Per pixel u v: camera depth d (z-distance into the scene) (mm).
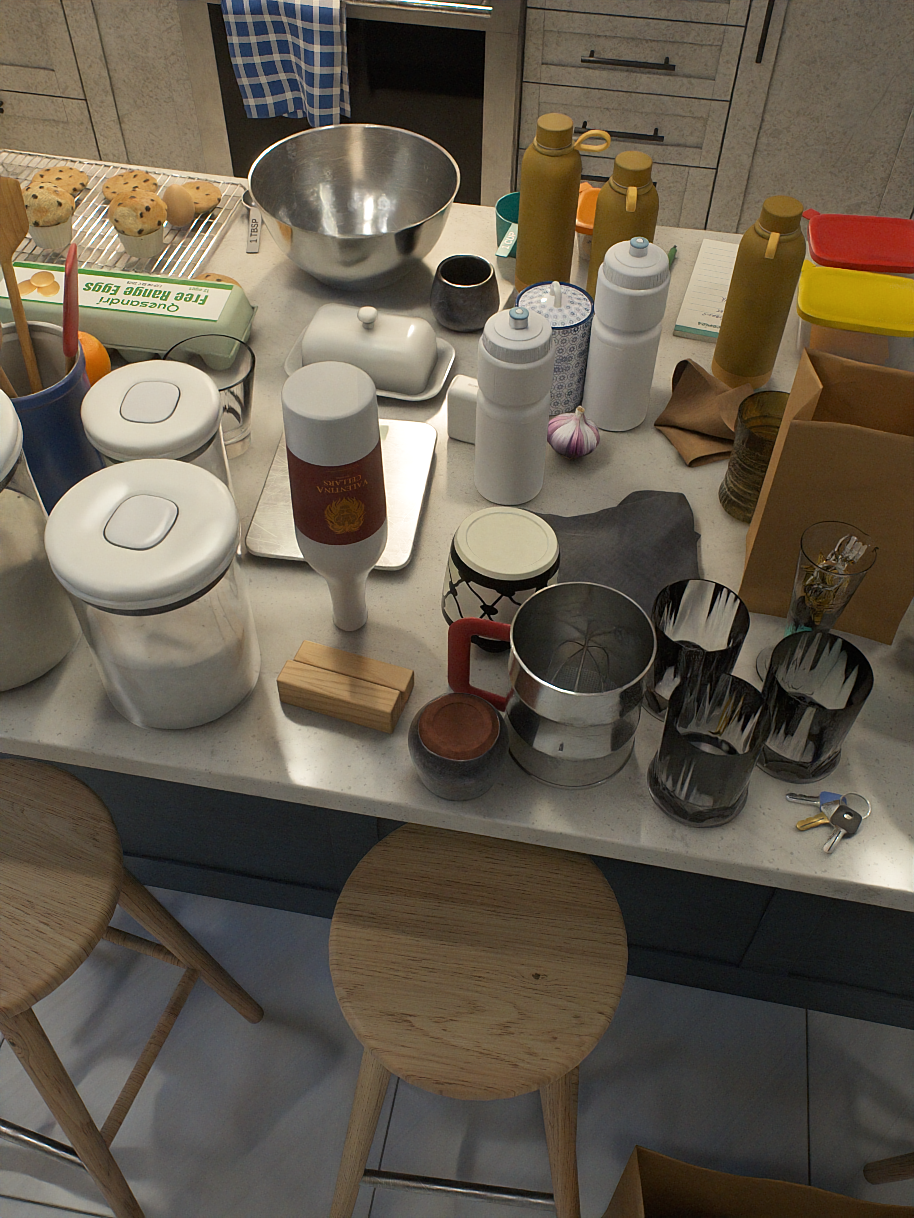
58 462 1129
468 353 1372
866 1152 1659
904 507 974
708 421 1239
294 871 1779
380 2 2357
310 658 1044
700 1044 1752
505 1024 1120
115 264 1451
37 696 1040
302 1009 1779
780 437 1065
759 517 1133
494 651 1068
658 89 2503
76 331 1075
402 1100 1695
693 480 1233
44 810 1267
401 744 1010
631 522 1166
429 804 972
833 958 1658
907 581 1028
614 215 1256
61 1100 1290
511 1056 1099
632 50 2460
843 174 2577
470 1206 1606
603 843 956
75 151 2902
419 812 975
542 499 1212
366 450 901
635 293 1143
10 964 1153
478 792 961
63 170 1574
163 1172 1630
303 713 1031
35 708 1031
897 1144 1667
